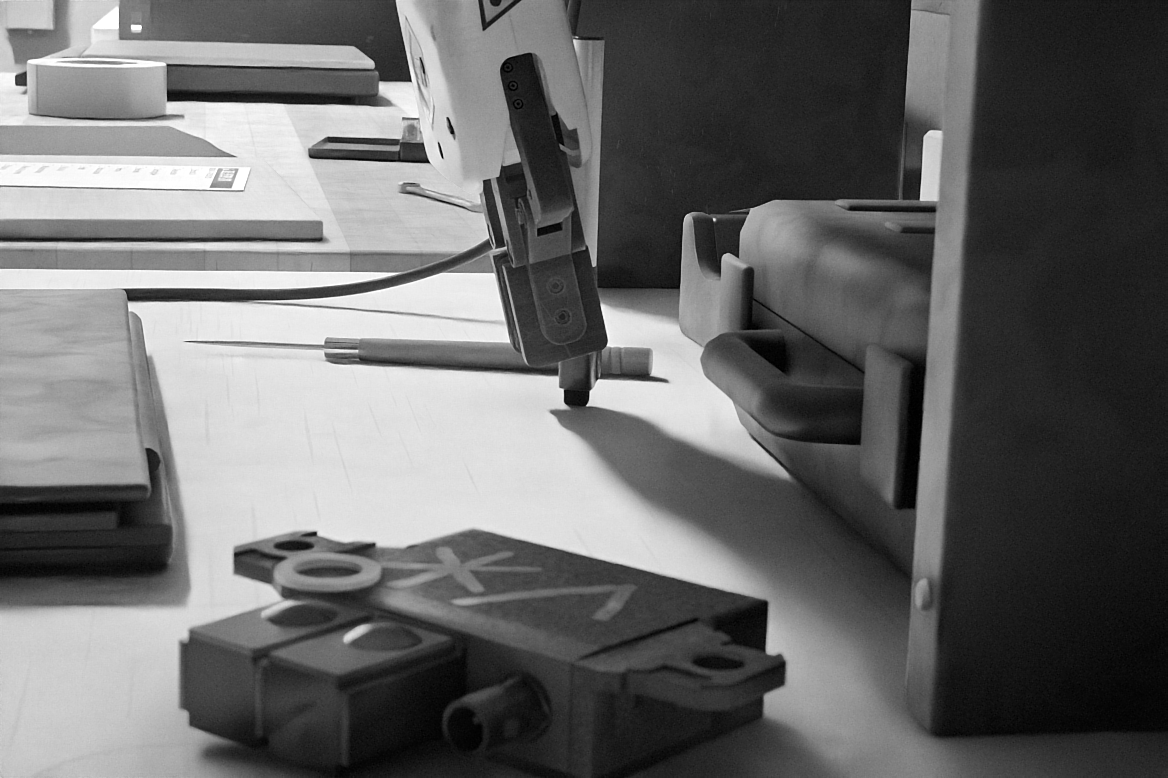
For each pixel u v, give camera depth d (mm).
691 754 480
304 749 455
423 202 1473
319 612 481
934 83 1292
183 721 489
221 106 2231
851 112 1132
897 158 1141
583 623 477
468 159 761
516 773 465
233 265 1227
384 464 735
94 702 499
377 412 815
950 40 482
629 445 775
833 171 1136
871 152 1138
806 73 1124
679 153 1121
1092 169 474
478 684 471
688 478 730
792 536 662
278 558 521
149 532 597
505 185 790
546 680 459
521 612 483
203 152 1743
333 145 1822
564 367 831
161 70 2074
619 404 844
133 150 1742
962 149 474
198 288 1050
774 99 1124
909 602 598
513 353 901
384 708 453
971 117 469
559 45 759
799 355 708
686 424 813
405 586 499
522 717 453
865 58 1127
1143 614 497
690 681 445
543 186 759
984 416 481
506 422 806
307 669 451
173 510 667
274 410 813
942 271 487
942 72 1278
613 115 1112
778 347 724
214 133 1928
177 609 570
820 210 758
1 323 825
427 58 773
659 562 629
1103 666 498
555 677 457
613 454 761
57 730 481
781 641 561
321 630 475
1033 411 482
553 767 461
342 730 447
